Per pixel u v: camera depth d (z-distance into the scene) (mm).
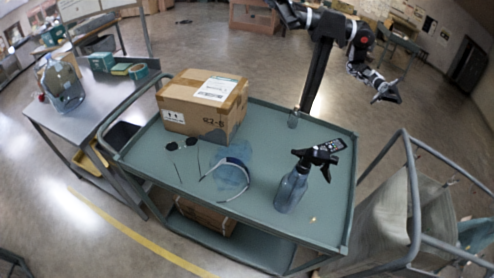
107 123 659
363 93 2410
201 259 1251
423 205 745
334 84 2464
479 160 1869
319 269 1139
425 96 2733
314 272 1131
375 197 746
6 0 1640
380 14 4170
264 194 607
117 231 1327
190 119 652
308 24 610
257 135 740
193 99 589
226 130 636
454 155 1863
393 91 544
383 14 4102
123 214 1404
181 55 2851
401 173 655
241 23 3484
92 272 1140
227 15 4466
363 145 1832
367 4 4149
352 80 2598
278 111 821
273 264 1072
